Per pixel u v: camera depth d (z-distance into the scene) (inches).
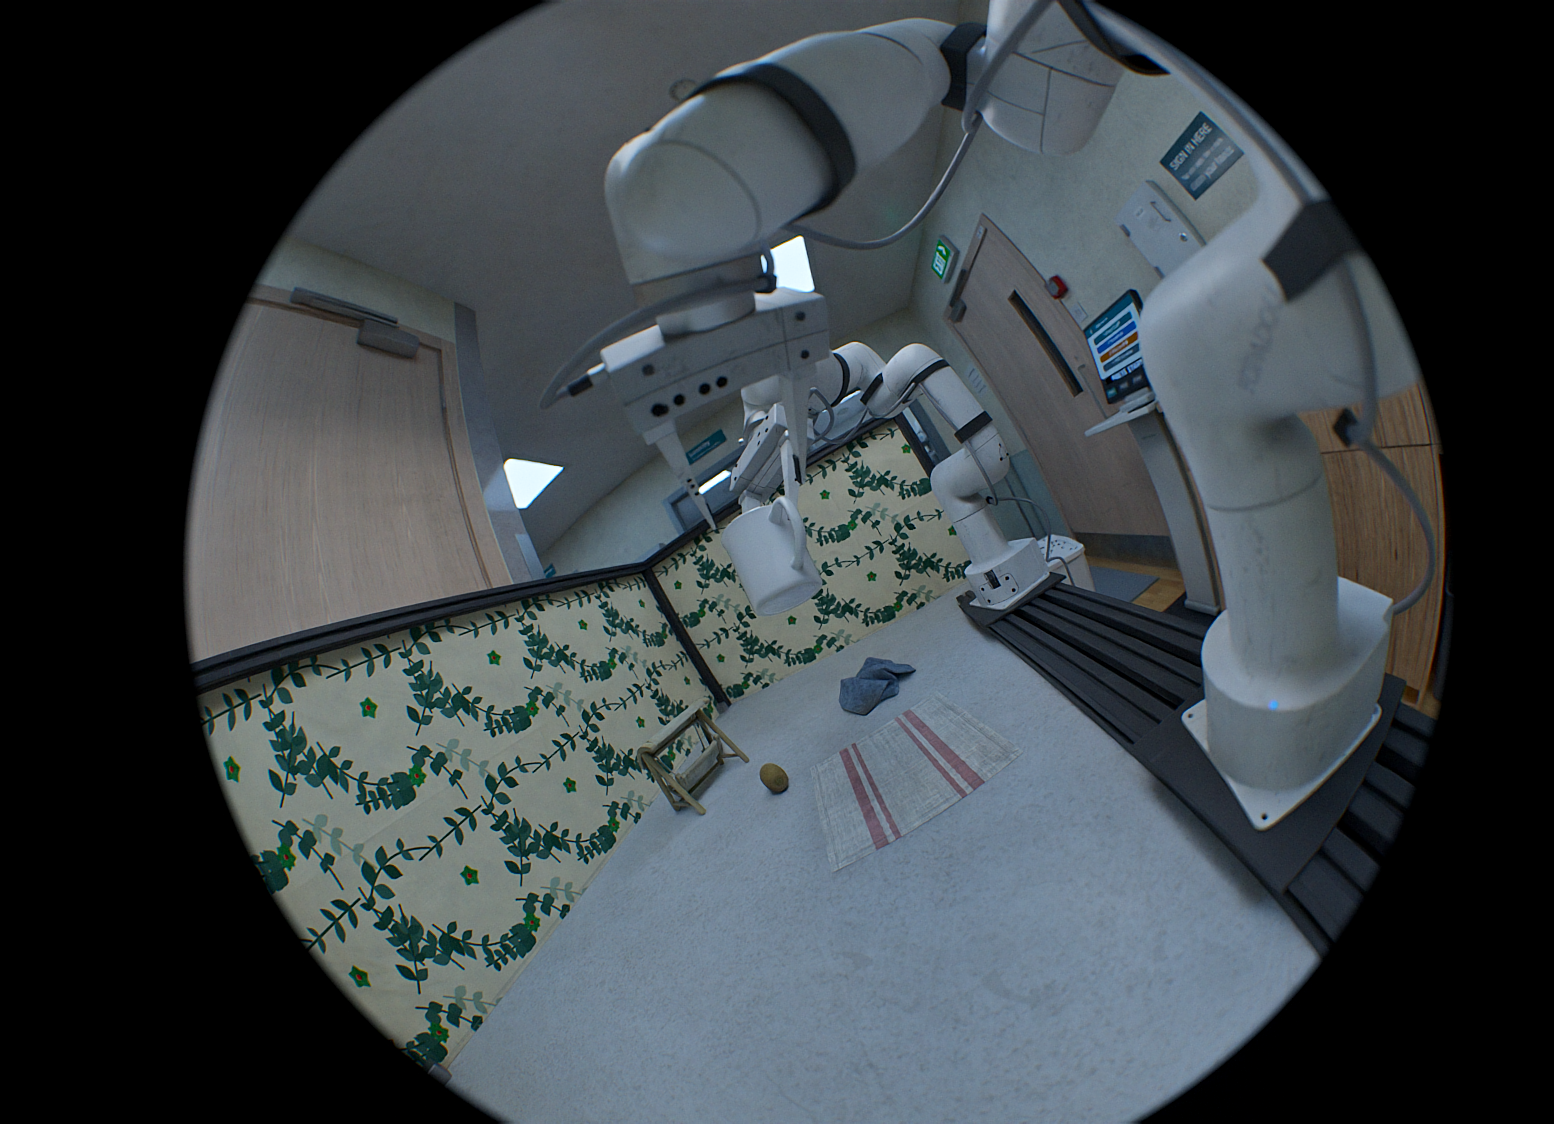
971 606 27.88
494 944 7.56
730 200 3.37
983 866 8.92
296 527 7.17
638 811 24.53
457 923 6.65
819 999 6.17
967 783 13.23
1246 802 3.34
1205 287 2.21
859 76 2.04
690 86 15.75
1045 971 4.30
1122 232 25.37
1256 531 3.38
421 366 21.47
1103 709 10.43
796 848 14.45
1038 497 104.99
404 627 13.21
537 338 46.64
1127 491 61.59
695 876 14.78
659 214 3.28
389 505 16.83
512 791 15.83
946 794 13.31
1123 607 14.70
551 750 20.64
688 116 2.15
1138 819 6.70
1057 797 9.74
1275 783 2.81
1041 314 55.59
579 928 11.68
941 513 40.82
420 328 20.82
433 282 21.05
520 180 17.57
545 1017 4.71
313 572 8.58
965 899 8.02
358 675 9.03
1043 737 12.99
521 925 9.97
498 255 26.17
